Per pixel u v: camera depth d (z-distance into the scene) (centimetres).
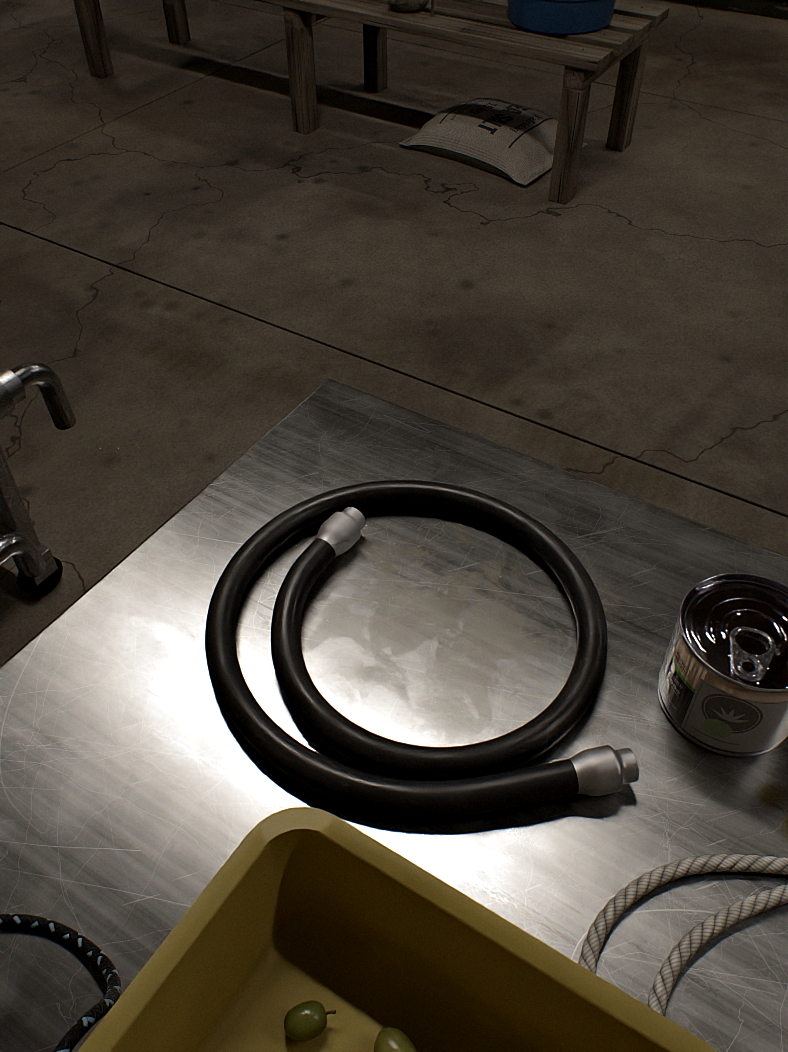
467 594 56.1
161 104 333.0
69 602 167.3
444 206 276.9
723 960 41.0
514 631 54.1
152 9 409.8
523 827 45.4
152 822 45.7
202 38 382.9
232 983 38.9
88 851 44.6
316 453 65.4
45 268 251.2
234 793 46.8
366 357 221.6
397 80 349.5
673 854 44.5
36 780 47.3
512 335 228.1
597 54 248.7
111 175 291.9
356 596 56.0
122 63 362.3
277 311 236.0
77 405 208.4
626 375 216.2
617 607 55.4
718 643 46.0
